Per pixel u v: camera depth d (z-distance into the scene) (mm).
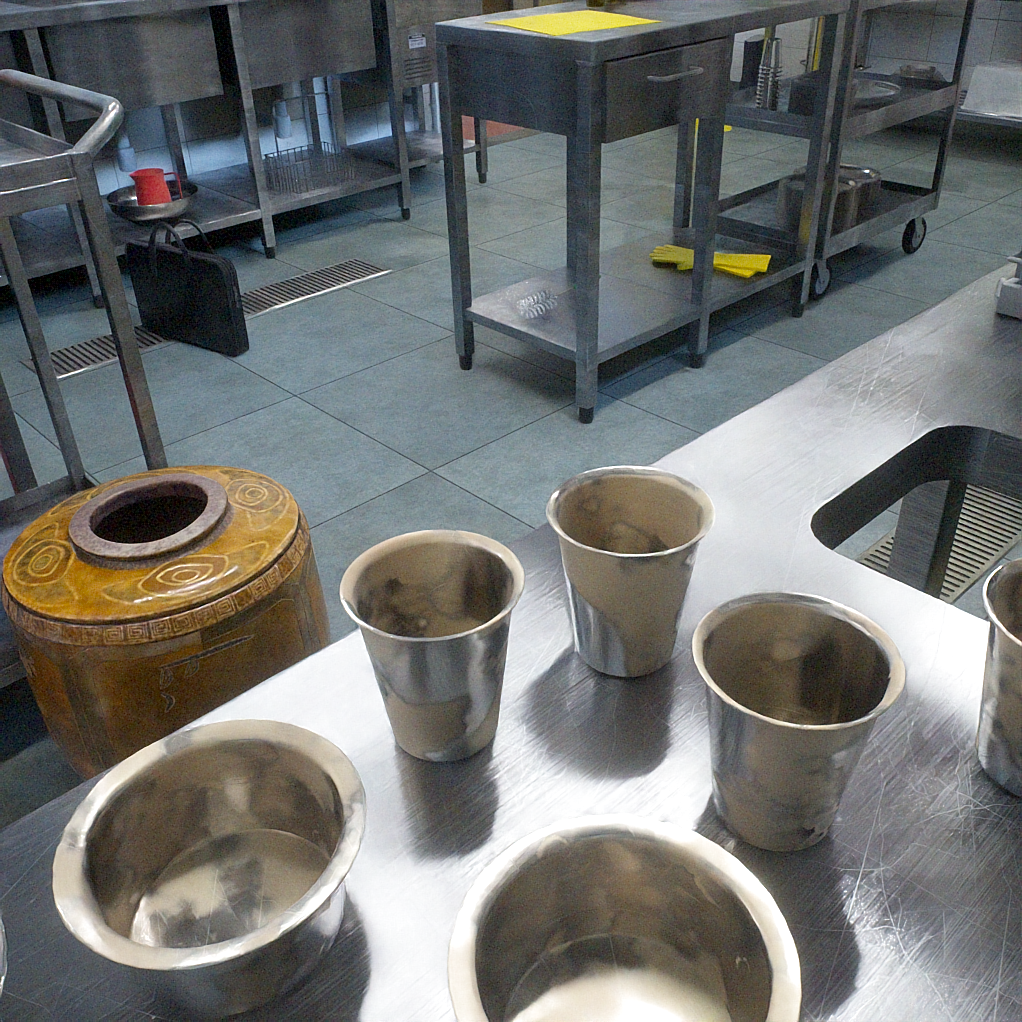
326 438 2437
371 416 2527
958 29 4619
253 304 3198
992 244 3462
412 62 3848
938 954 326
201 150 3900
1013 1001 312
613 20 2214
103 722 1215
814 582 494
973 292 806
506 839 370
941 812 374
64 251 3147
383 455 2357
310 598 1325
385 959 331
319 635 1359
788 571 502
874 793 382
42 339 1749
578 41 2005
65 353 2916
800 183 3109
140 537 1500
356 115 4313
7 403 1833
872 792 383
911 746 402
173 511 1499
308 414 2547
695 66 2198
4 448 1861
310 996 321
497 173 4460
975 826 368
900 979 319
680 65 2163
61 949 338
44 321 3140
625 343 2431
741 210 3266
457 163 2437
